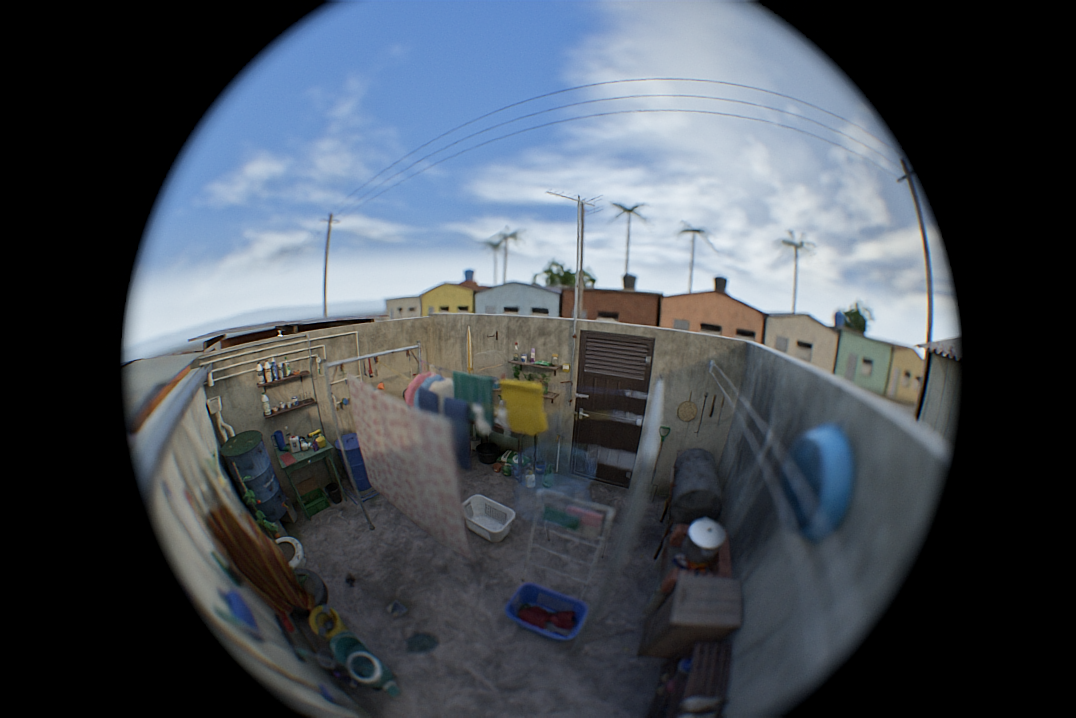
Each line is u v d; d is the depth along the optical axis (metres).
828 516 0.457
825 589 0.283
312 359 2.403
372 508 2.478
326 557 1.555
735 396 2.435
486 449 4.049
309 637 0.638
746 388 2.155
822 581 0.329
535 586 1.625
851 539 0.293
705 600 0.951
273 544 0.765
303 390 2.312
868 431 0.398
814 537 0.517
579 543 2.371
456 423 1.796
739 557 1.215
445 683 0.775
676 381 2.744
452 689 0.736
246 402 1.563
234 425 1.388
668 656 0.929
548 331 3.345
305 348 2.272
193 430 0.569
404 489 1.710
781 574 0.644
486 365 3.904
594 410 3.293
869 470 0.337
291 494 2.040
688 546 1.416
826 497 0.486
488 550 2.225
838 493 0.448
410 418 1.422
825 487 0.504
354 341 2.959
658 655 0.965
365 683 0.483
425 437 1.403
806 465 0.683
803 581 0.448
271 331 3.259
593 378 3.218
